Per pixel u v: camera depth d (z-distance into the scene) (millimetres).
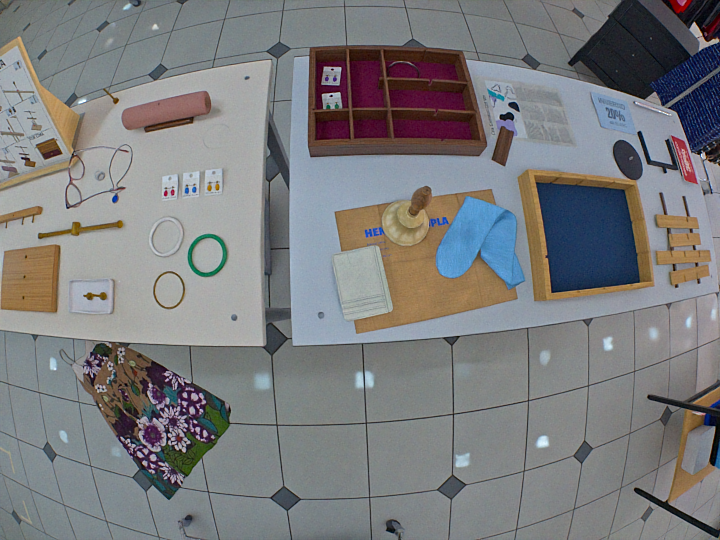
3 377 1224
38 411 1214
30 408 1211
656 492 1210
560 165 568
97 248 521
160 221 524
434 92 575
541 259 498
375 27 1591
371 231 533
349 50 549
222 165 549
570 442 1280
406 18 1612
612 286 492
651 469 1240
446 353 1341
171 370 1297
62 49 1589
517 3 1692
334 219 538
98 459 1201
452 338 1351
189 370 1301
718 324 1386
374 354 1335
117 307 506
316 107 563
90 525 1118
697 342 1366
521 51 1607
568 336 1361
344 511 1222
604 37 1253
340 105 563
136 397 1262
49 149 495
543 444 1280
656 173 580
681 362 1345
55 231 511
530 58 1601
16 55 309
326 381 1314
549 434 1288
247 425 1274
